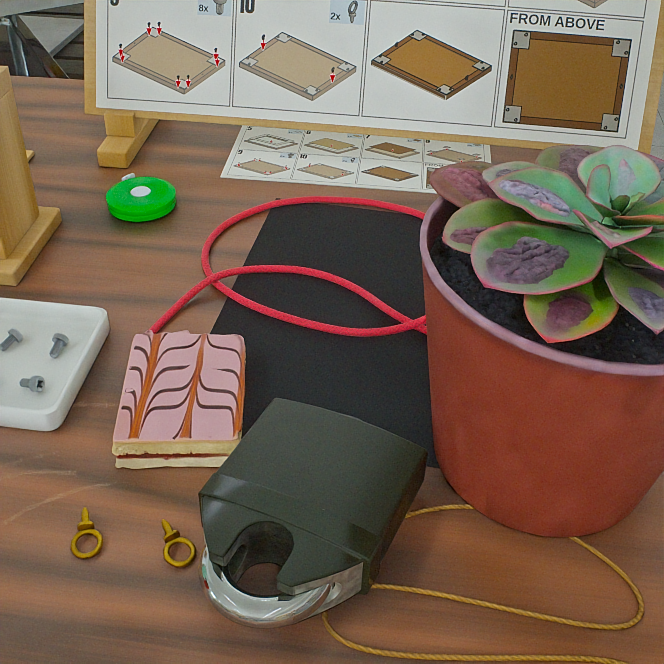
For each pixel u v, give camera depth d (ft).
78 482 1.358
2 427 1.447
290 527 1.168
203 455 1.375
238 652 1.135
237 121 2.144
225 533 1.160
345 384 1.548
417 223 1.980
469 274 1.197
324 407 1.501
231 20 2.071
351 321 1.691
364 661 1.129
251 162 2.193
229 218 1.956
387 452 1.293
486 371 1.090
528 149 2.292
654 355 1.076
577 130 2.058
